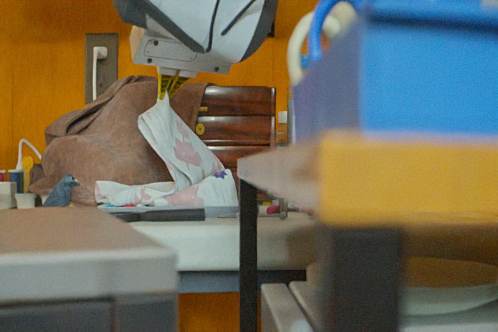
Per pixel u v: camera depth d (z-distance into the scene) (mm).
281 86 1391
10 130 1331
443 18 173
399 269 166
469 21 175
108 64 1338
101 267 302
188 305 1408
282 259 797
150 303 313
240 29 691
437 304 555
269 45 1381
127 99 1104
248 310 755
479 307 620
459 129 182
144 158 1061
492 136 183
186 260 784
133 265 308
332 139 161
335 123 225
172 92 937
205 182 905
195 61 882
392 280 166
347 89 202
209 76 1372
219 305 1416
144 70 1355
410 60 179
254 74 1382
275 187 282
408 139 164
